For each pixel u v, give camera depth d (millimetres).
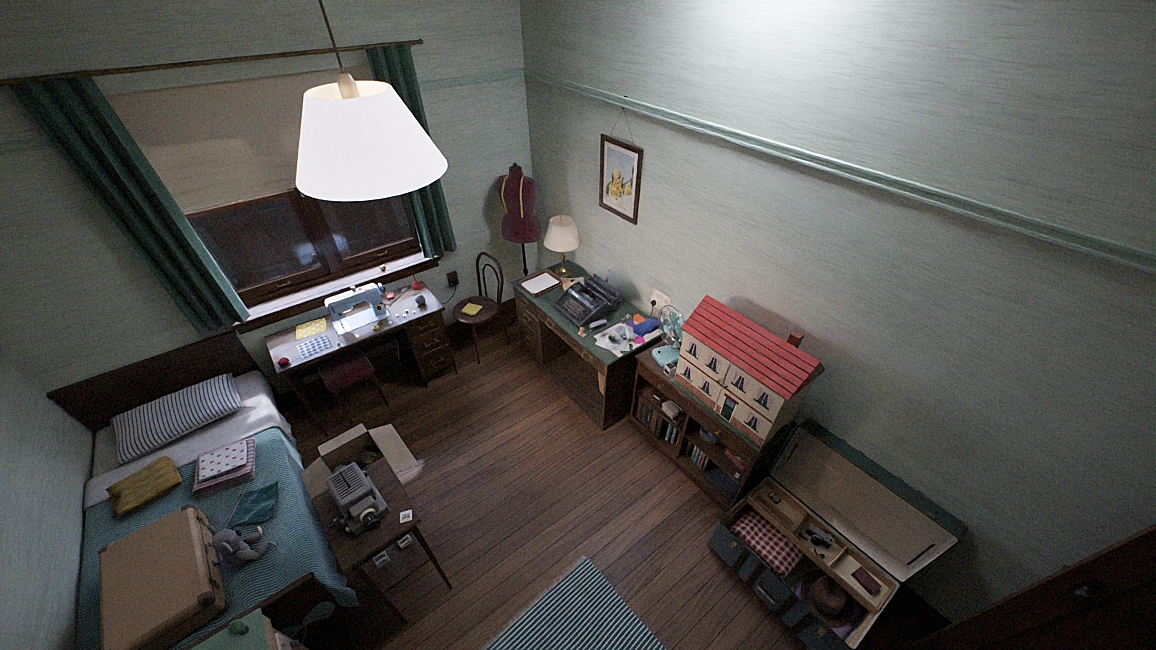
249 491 2423
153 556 2019
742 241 2346
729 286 2548
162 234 2398
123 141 2143
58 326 2444
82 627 1961
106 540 2247
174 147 2396
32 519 2054
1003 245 1500
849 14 1573
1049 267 1432
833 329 2137
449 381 3793
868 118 1659
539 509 2921
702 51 2077
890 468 2205
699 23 2032
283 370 2833
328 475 2511
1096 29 1166
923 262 1712
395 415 3515
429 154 986
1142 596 1423
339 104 853
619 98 2592
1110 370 1418
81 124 2036
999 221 1470
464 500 2969
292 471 2583
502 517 2880
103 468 2573
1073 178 1309
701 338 2397
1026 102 1321
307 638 2372
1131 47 1135
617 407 3330
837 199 1870
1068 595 1586
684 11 2066
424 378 3650
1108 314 1369
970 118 1434
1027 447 1693
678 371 2703
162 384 2888
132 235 2369
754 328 2255
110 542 2239
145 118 2270
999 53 1323
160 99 2266
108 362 2676
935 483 2049
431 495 2997
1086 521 1640
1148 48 1115
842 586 2317
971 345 1700
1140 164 1201
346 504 1830
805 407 2474
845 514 2513
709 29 2006
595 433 3382
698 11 2012
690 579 2594
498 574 2616
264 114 2551
